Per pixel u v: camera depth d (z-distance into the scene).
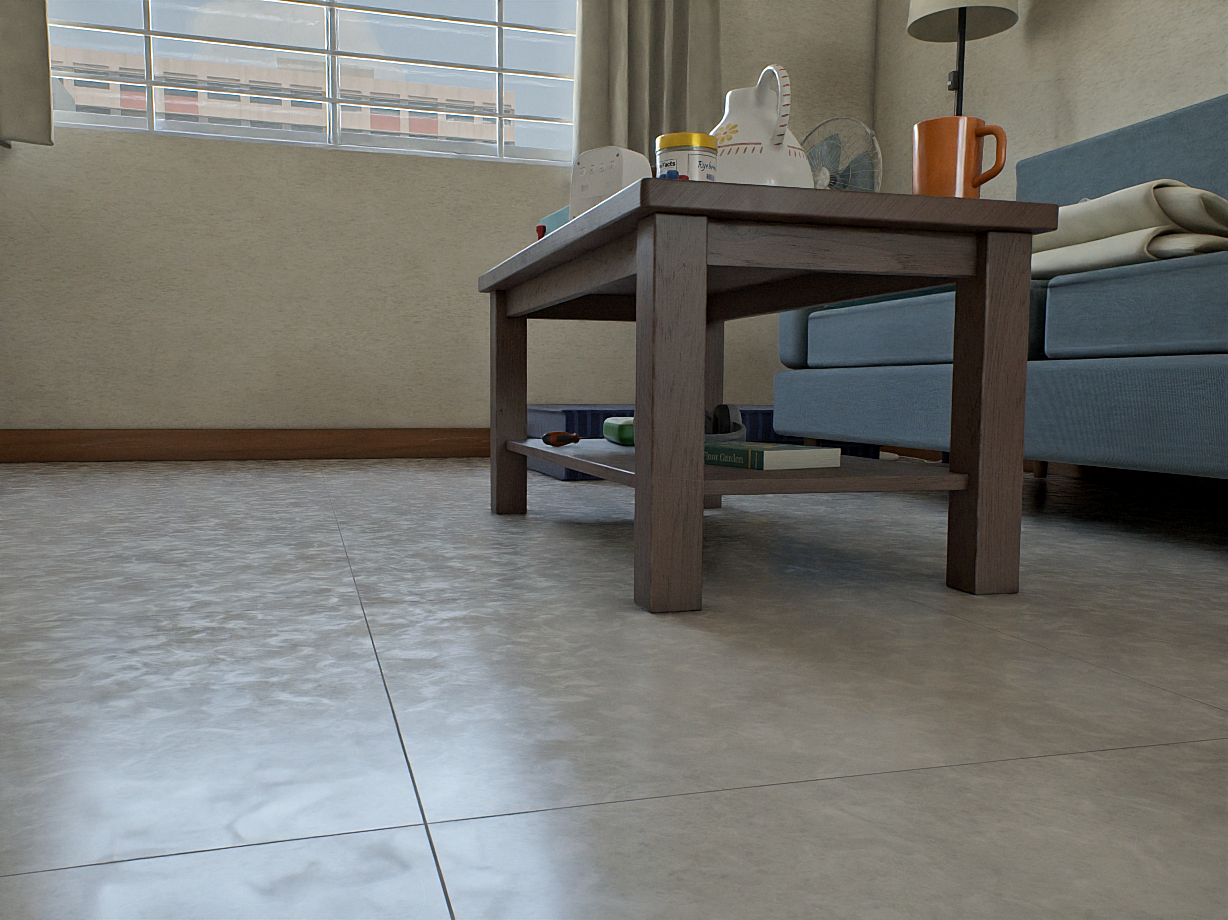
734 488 1.142
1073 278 1.697
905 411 2.140
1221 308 1.428
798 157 1.552
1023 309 1.208
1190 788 0.636
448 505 2.106
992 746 0.703
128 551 1.499
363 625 1.042
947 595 1.218
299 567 1.373
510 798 0.606
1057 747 0.703
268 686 0.830
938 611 1.129
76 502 2.118
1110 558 1.503
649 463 1.098
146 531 1.705
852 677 0.866
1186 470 1.480
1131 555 1.532
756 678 0.860
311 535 1.669
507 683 0.840
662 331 1.084
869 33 3.894
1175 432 1.491
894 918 0.474
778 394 2.701
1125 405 1.578
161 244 3.254
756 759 0.673
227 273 3.314
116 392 3.248
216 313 3.313
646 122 3.506
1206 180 2.144
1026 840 0.558
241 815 0.582
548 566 1.392
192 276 3.286
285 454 3.392
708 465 1.343
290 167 3.345
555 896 0.491
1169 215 1.625
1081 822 0.583
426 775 0.641
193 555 1.467
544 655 0.929
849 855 0.537
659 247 1.076
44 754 0.679
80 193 3.181
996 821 0.582
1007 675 0.879
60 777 0.639
